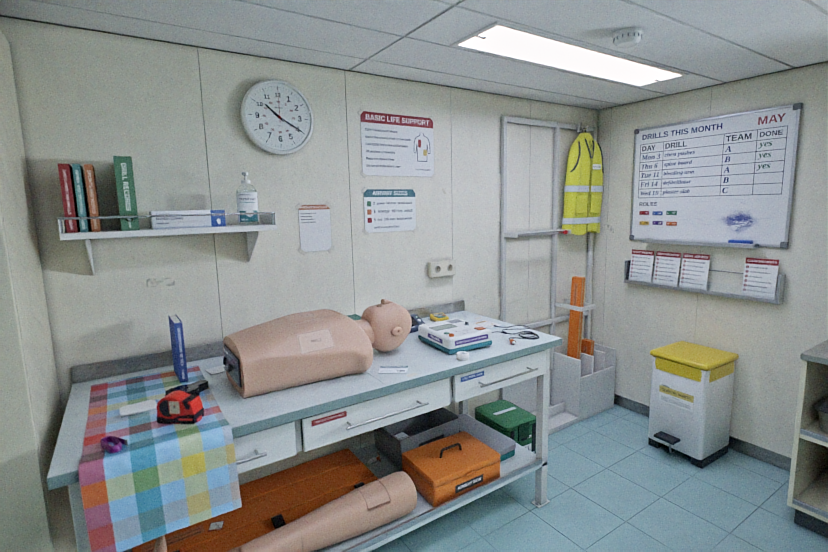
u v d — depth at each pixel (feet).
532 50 5.999
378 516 5.400
